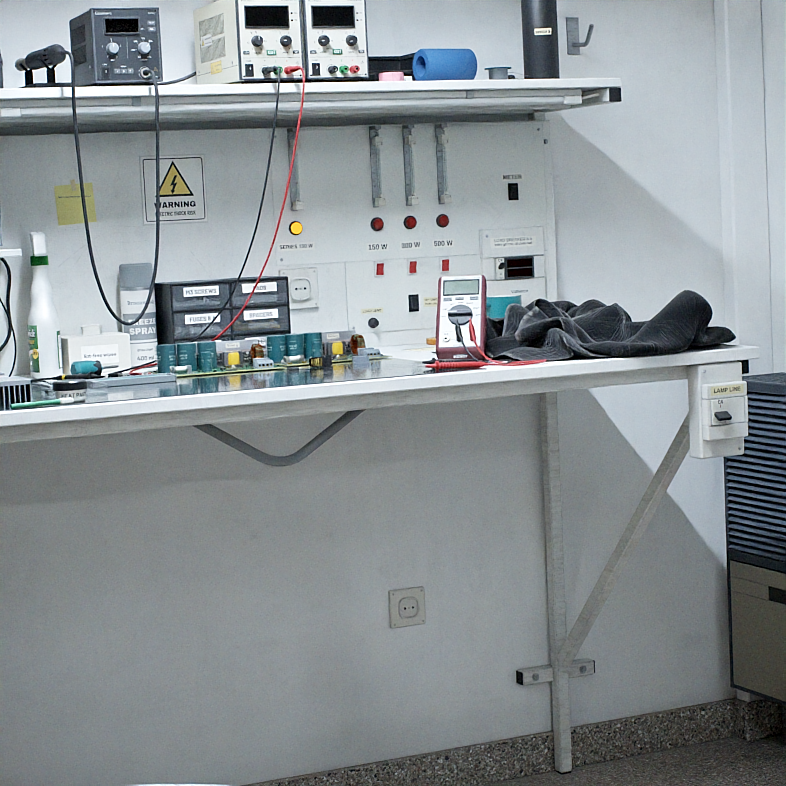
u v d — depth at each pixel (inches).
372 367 132.81
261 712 155.58
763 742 172.43
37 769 148.02
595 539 167.78
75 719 149.06
